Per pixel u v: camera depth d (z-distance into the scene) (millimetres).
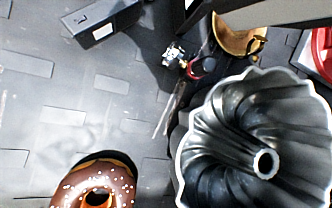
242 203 298
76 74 230
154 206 275
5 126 211
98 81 238
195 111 180
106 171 212
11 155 213
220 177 305
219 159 265
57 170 229
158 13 264
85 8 177
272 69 212
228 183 313
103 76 240
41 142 222
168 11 269
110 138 248
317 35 334
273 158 223
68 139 231
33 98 217
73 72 229
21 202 218
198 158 285
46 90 221
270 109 311
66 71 227
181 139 178
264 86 266
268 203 290
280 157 315
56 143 227
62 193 198
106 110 244
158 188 276
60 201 196
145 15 257
